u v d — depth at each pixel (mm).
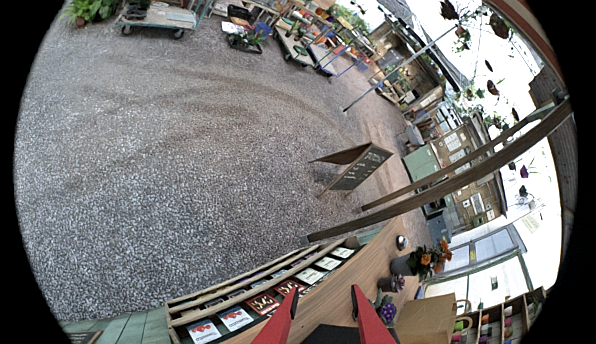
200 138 1473
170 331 305
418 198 945
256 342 85
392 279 619
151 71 1367
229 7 2628
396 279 598
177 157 1280
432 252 644
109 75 1049
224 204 1382
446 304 532
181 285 932
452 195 3586
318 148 2429
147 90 1286
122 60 1172
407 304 710
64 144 663
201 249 1127
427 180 1698
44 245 354
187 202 1205
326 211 2029
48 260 342
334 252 856
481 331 812
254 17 3105
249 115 1933
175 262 976
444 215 3950
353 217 2271
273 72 2592
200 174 1354
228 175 1507
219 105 1742
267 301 542
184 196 1210
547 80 428
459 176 768
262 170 1744
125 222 865
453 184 795
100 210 770
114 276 671
